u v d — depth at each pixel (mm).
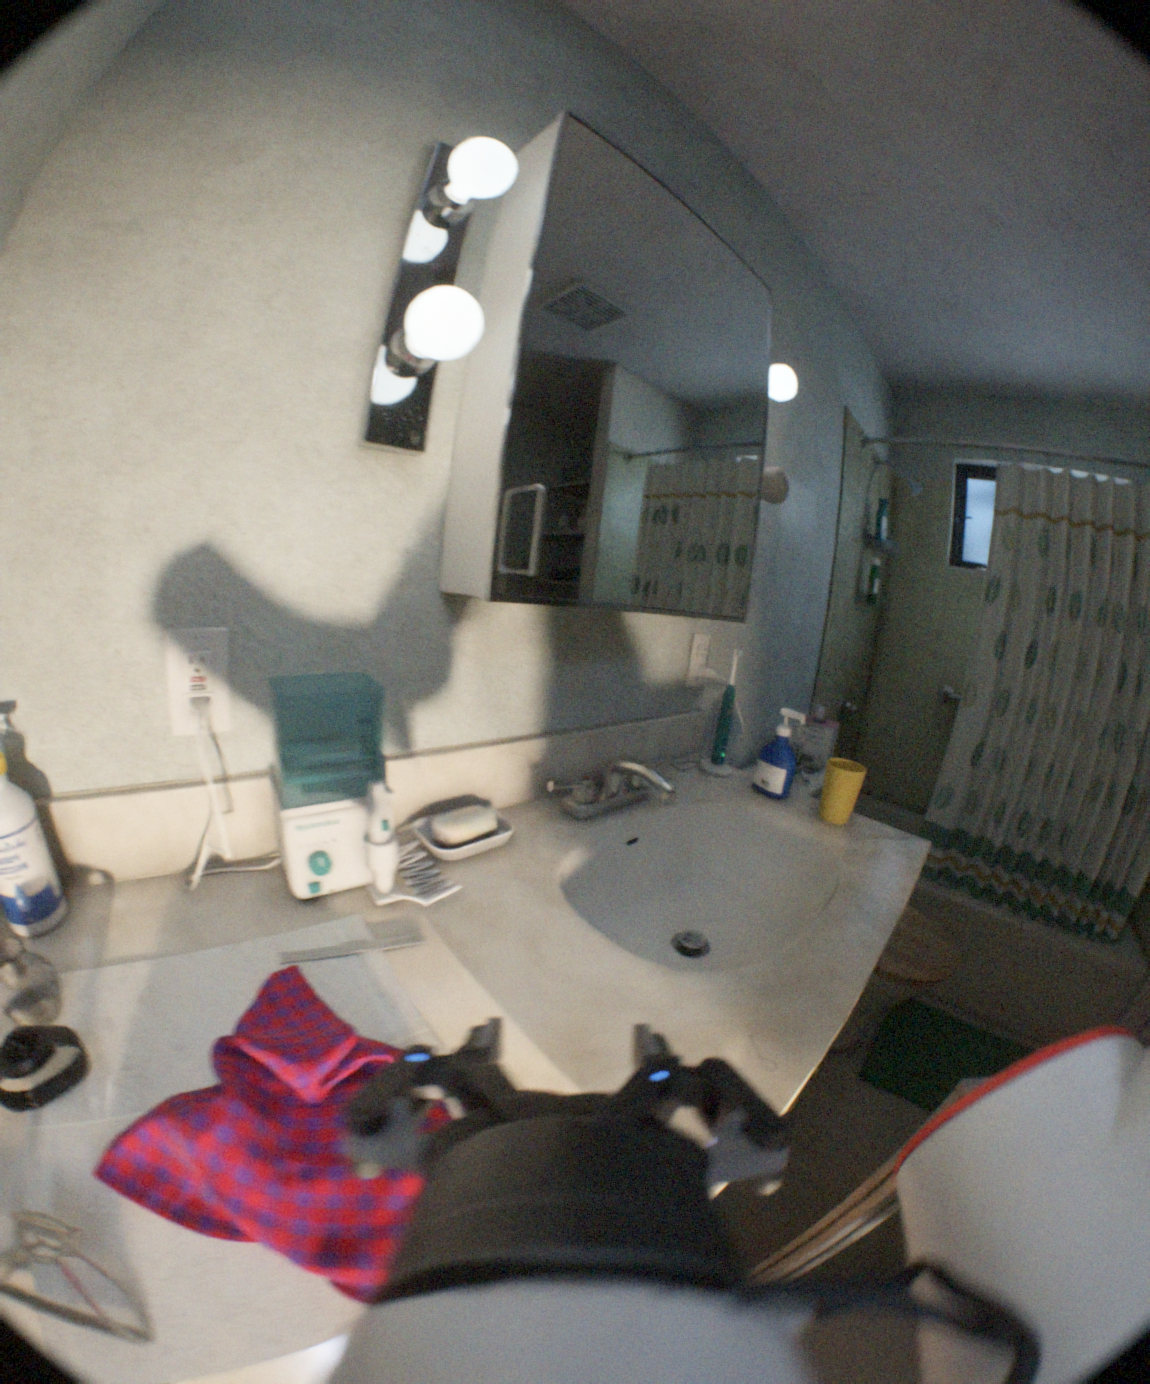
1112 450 1056
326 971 333
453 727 640
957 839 1353
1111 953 782
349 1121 93
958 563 1777
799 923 645
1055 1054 54
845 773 716
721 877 793
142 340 262
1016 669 1159
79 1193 73
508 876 529
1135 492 755
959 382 1458
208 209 240
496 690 674
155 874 374
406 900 455
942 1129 63
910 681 1934
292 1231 118
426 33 243
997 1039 956
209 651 398
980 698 1253
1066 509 946
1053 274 621
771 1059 295
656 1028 331
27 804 236
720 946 642
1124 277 442
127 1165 109
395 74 266
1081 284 582
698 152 633
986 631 1243
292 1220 124
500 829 618
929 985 877
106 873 333
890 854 636
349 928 393
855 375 1372
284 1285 91
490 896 487
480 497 488
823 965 405
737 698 1166
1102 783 926
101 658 323
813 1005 351
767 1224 580
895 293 1079
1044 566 1056
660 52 415
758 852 783
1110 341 704
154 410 298
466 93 335
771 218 853
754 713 1256
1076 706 1021
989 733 1267
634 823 722
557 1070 284
